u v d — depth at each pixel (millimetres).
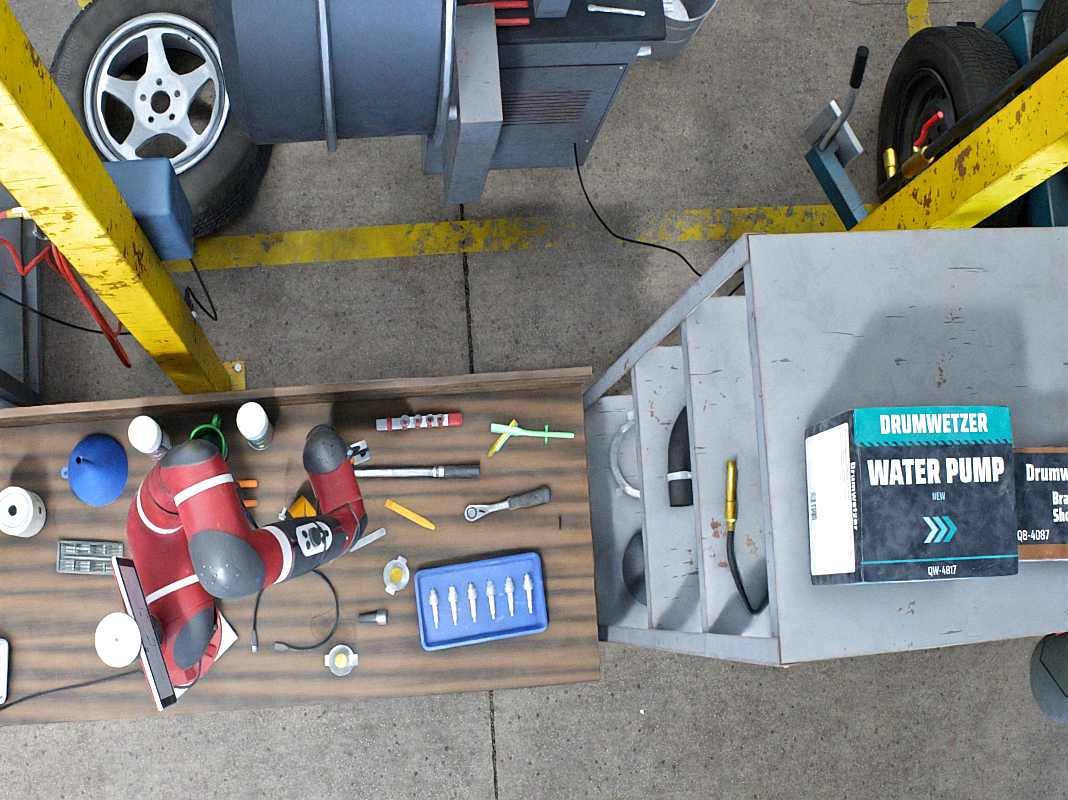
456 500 2561
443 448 2568
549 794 3396
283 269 3474
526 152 3389
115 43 3305
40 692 2495
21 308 3212
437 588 2543
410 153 3514
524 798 3393
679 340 3507
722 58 3578
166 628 2141
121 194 2022
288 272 3474
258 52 1927
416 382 2454
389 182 3505
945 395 1573
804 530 1551
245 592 1828
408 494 2558
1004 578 1559
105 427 2541
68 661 2502
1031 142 1681
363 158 3507
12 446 2530
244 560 1796
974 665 3475
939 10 3625
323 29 1876
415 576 2516
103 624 1895
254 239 3477
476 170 2766
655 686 3431
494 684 2536
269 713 3381
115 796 3346
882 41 3607
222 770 3364
